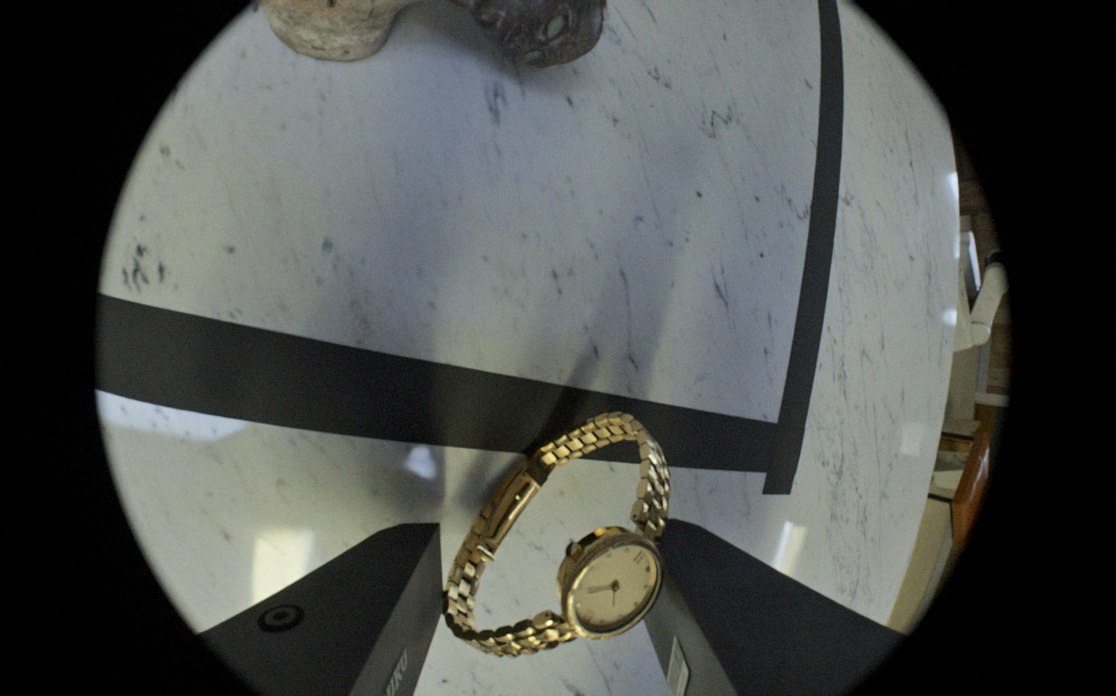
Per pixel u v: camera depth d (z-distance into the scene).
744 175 0.171
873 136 0.224
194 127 0.088
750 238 0.174
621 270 0.146
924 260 0.262
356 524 0.111
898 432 0.253
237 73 0.091
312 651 0.055
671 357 0.158
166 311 0.088
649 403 0.154
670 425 0.159
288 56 0.096
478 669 0.130
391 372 0.114
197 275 0.091
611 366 0.146
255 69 0.093
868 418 0.231
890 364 0.241
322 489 0.107
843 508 0.225
